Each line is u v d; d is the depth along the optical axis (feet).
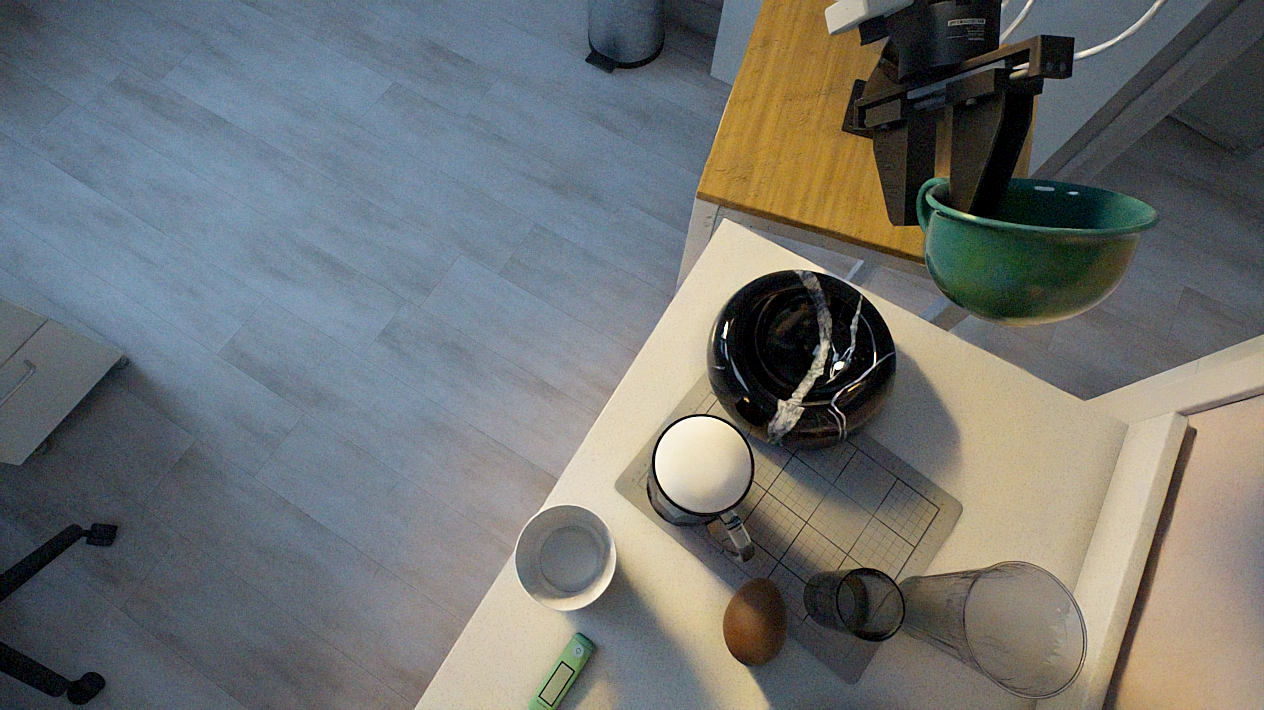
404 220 5.832
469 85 6.373
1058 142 5.003
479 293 5.583
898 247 2.524
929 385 2.296
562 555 2.064
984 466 2.197
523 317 5.507
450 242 5.756
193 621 4.656
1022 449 2.218
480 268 5.667
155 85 6.346
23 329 4.293
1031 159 5.254
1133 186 6.013
